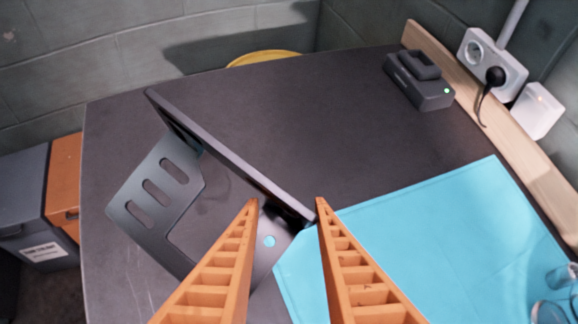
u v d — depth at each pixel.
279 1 1.087
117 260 0.386
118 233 0.410
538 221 0.455
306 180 0.486
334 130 0.552
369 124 0.567
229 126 0.544
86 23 0.864
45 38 0.830
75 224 0.971
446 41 0.640
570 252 0.420
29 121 1.019
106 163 0.481
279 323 0.357
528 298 0.372
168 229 0.185
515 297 0.375
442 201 0.473
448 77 0.637
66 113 1.079
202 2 0.986
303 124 0.556
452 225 0.448
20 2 0.720
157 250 0.182
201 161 0.496
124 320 0.339
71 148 1.046
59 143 1.057
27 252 0.977
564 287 0.361
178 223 0.429
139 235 0.183
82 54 0.938
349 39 1.032
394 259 0.413
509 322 0.353
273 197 0.157
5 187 0.916
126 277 0.374
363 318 0.082
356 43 0.999
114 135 0.519
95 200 0.438
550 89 0.430
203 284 0.103
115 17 0.897
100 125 0.531
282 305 0.371
